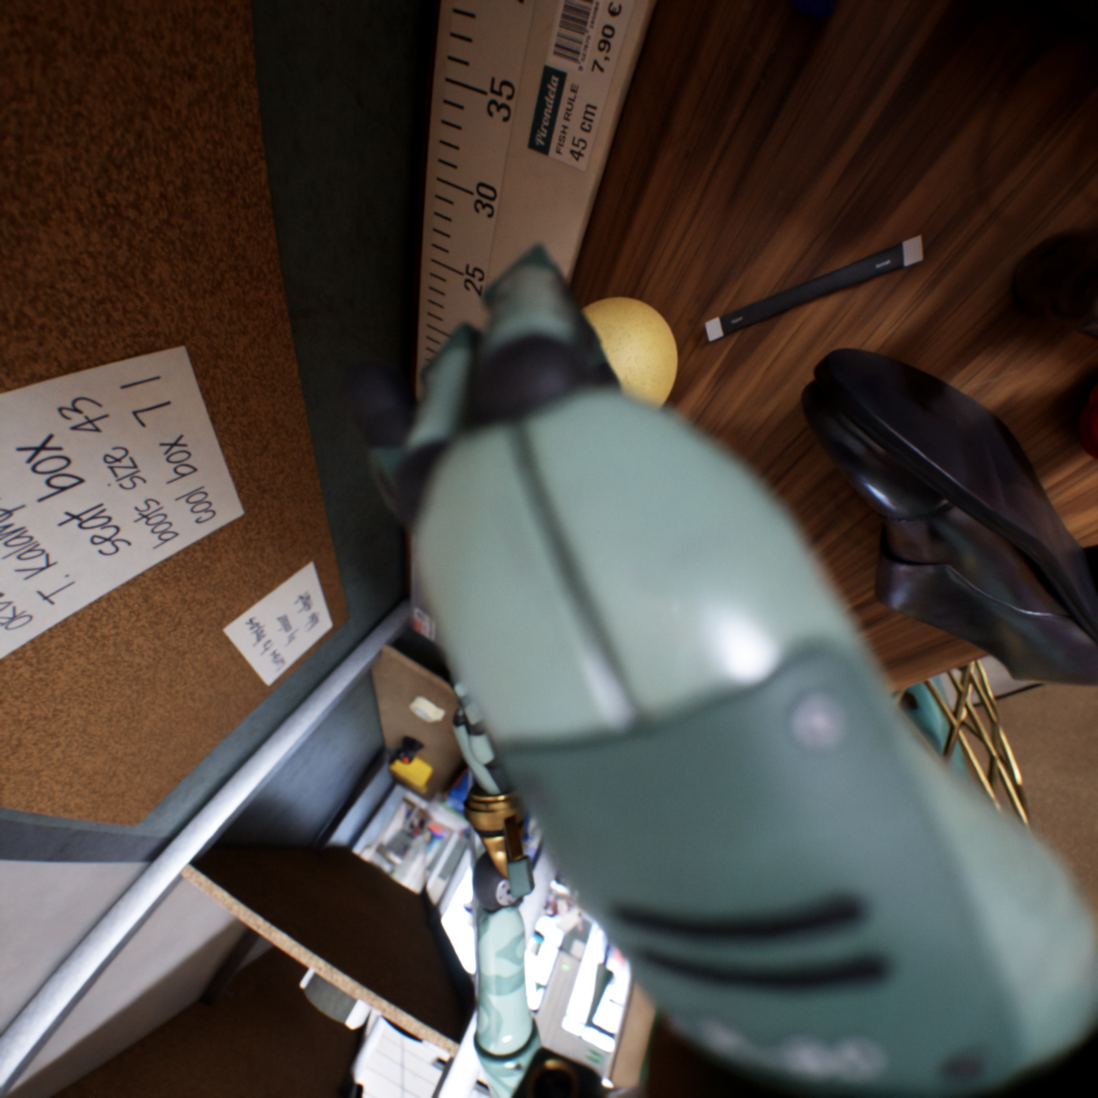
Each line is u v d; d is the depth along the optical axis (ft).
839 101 0.530
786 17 0.493
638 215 0.730
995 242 0.552
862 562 0.989
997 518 0.517
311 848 3.456
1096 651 0.651
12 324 0.412
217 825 1.403
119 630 0.766
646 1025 5.664
